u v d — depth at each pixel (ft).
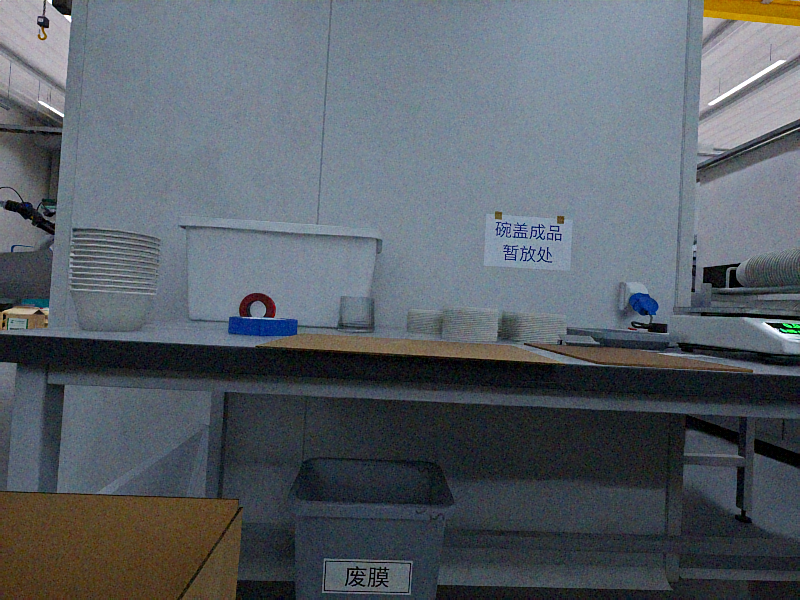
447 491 3.279
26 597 1.697
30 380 1.920
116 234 2.160
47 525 1.716
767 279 3.680
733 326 2.789
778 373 2.055
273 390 1.983
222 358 1.871
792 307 3.454
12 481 1.907
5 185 28.978
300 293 3.537
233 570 1.671
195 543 1.744
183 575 1.735
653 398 2.082
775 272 3.585
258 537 4.284
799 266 3.386
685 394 1.982
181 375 1.962
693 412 2.091
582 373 1.958
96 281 2.131
